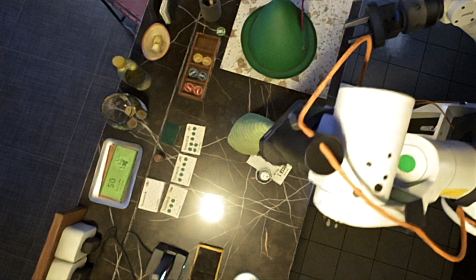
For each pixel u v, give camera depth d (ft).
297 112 1.175
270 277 2.622
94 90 5.859
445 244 5.590
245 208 2.682
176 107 2.772
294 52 2.620
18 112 5.809
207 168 2.716
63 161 5.716
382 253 5.568
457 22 2.246
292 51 2.603
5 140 5.753
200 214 2.675
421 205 0.883
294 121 0.826
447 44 5.982
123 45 5.954
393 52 5.957
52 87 5.862
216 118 2.763
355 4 2.881
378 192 0.781
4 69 5.894
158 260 2.444
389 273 5.533
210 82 2.797
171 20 2.817
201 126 2.752
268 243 2.652
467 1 2.126
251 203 2.686
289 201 2.690
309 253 5.563
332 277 5.521
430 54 5.960
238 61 2.810
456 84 5.900
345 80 5.899
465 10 2.171
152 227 2.662
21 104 5.825
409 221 0.854
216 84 2.795
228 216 2.674
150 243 2.647
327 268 5.537
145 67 2.809
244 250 2.645
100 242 2.613
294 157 0.823
